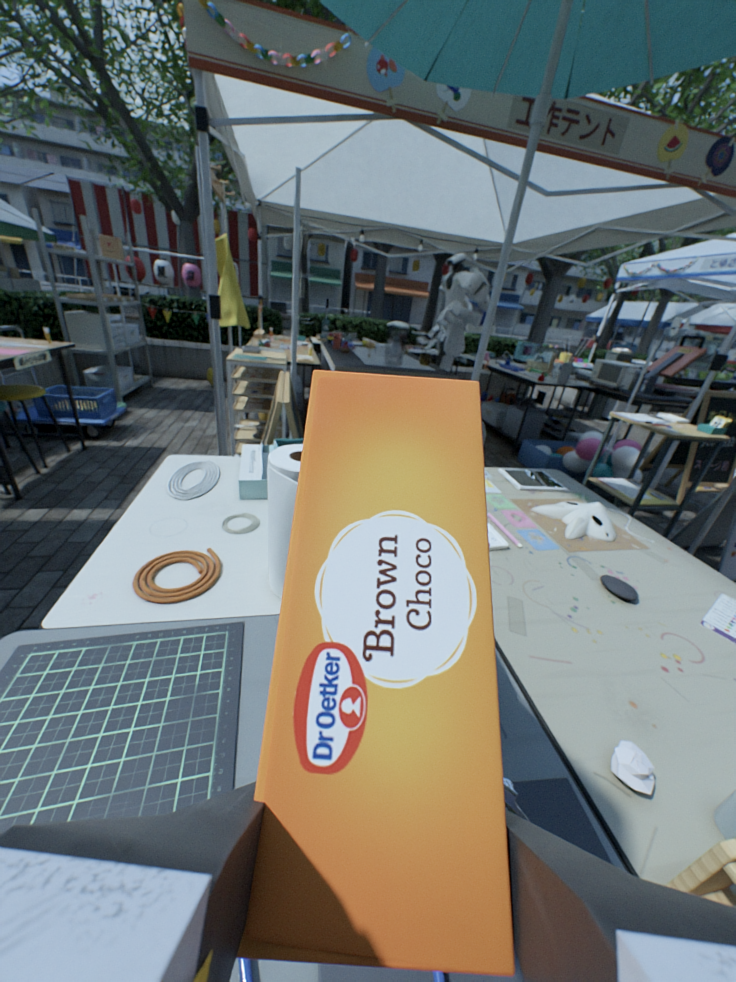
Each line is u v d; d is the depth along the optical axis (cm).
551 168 285.2
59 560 154.5
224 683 38.9
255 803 8.3
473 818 8.4
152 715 35.3
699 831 35.4
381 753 8.8
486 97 143.7
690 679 51.2
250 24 123.6
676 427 193.2
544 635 55.5
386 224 411.6
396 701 9.2
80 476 219.3
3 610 129.5
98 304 302.9
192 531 69.1
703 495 303.6
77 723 34.0
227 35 123.8
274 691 9.2
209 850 6.0
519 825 8.8
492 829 8.3
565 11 80.5
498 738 9.0
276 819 8.3
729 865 26.5
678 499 262.6
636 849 33.6
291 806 8.4
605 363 319.3
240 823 7.1
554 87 130.5
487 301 253.8
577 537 82.1
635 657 53.6
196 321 412.4
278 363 214.2
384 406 12.3
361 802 8.4
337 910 7.8
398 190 359.4
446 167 333.4
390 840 8.2
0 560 150.9
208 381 446.2
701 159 168.0
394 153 320.2
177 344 450.5
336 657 9.5
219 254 196.0
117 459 244.8
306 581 10.2
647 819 35.7
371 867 8.0
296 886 7.9
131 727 34.1
